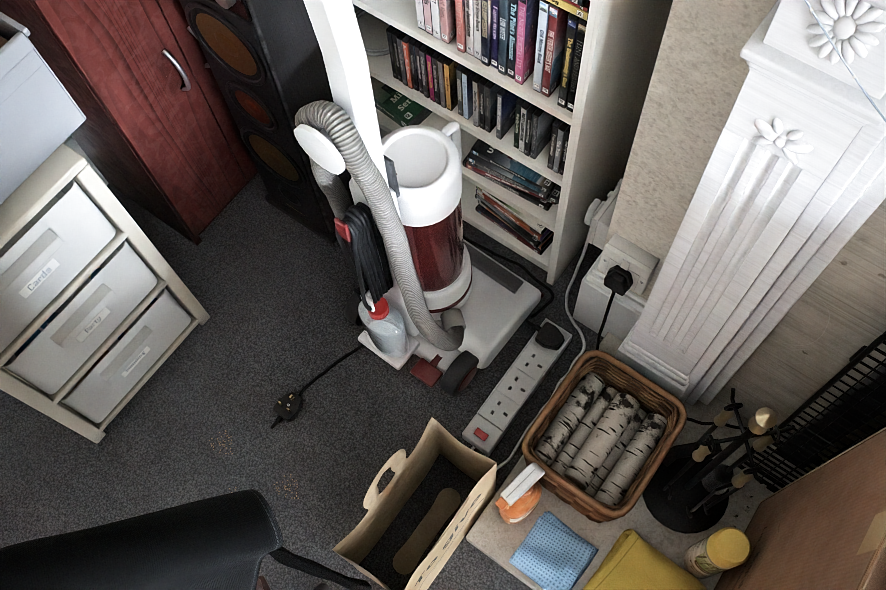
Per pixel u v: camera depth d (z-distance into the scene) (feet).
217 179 5.640
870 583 2.640
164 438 5.423
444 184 3.853
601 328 5.132
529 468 4.393
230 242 5.986
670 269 3.946
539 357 5.417
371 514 4.433
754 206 3.184
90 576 2.255
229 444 5.382
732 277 3.684
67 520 5.235
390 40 4.610
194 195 5.521
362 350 5.612
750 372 4.677
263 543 2.520
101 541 2.329
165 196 5.319
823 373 4.202
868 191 2.916
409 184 3.855
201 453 5.373
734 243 3.456
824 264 3.387
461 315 4.979
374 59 4.984
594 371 4.937
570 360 5.524
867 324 3.653
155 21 4.399
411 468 4.655
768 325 4.022
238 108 4.897
